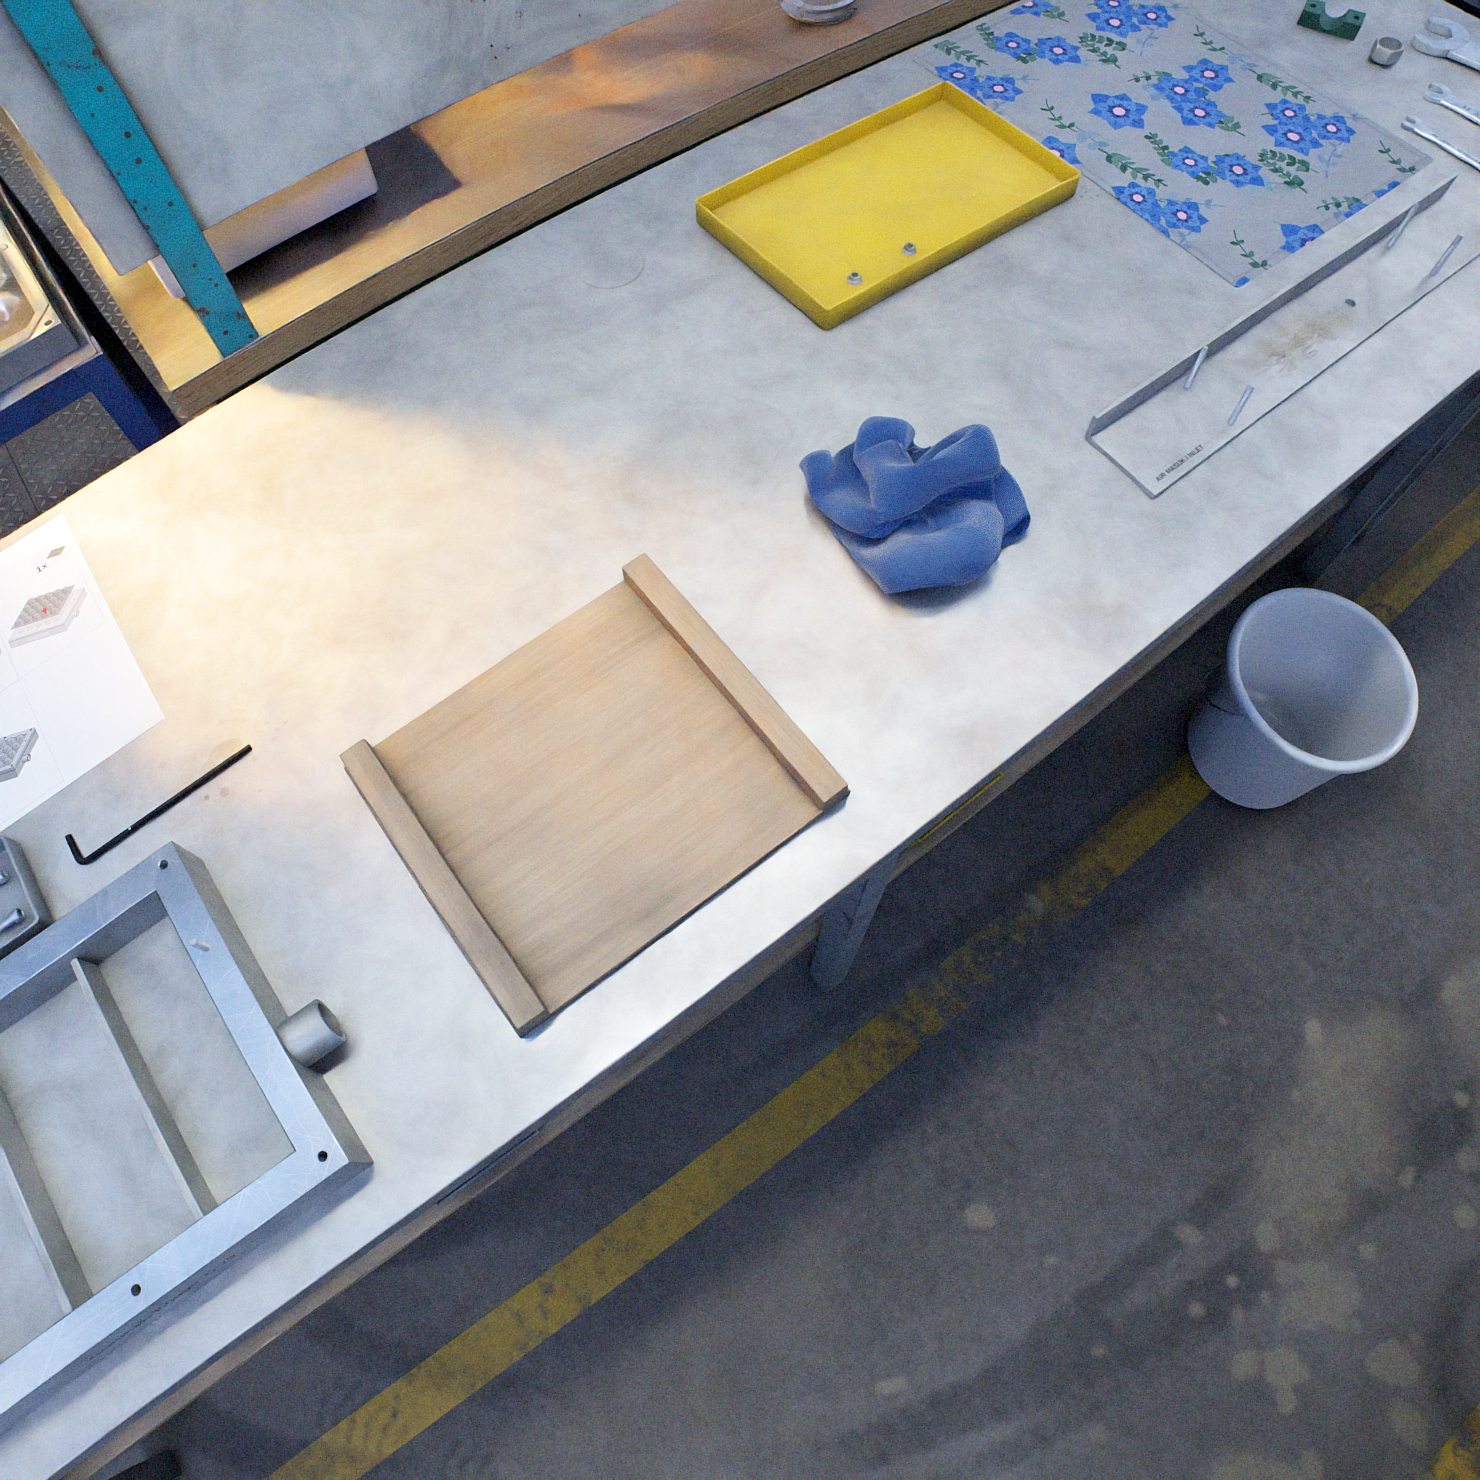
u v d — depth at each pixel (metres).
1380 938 1.519
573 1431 1.286
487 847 0.709
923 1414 1.284
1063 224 0.957
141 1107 0.618
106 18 0.655
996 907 1.562
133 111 0.702
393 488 0.844
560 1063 0.658
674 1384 1.309
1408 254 0.933
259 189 0.821
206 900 0.667
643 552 0.811
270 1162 0.629
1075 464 0.837
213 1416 1.295
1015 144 0.993
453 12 0.805
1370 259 0.930
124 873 0.669
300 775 0.743
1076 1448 1.259
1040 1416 1.277
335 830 0.725
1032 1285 1.346
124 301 0.955
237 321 0.896
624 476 0.841
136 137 0.716
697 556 0.808
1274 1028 1.472
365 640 0.787
